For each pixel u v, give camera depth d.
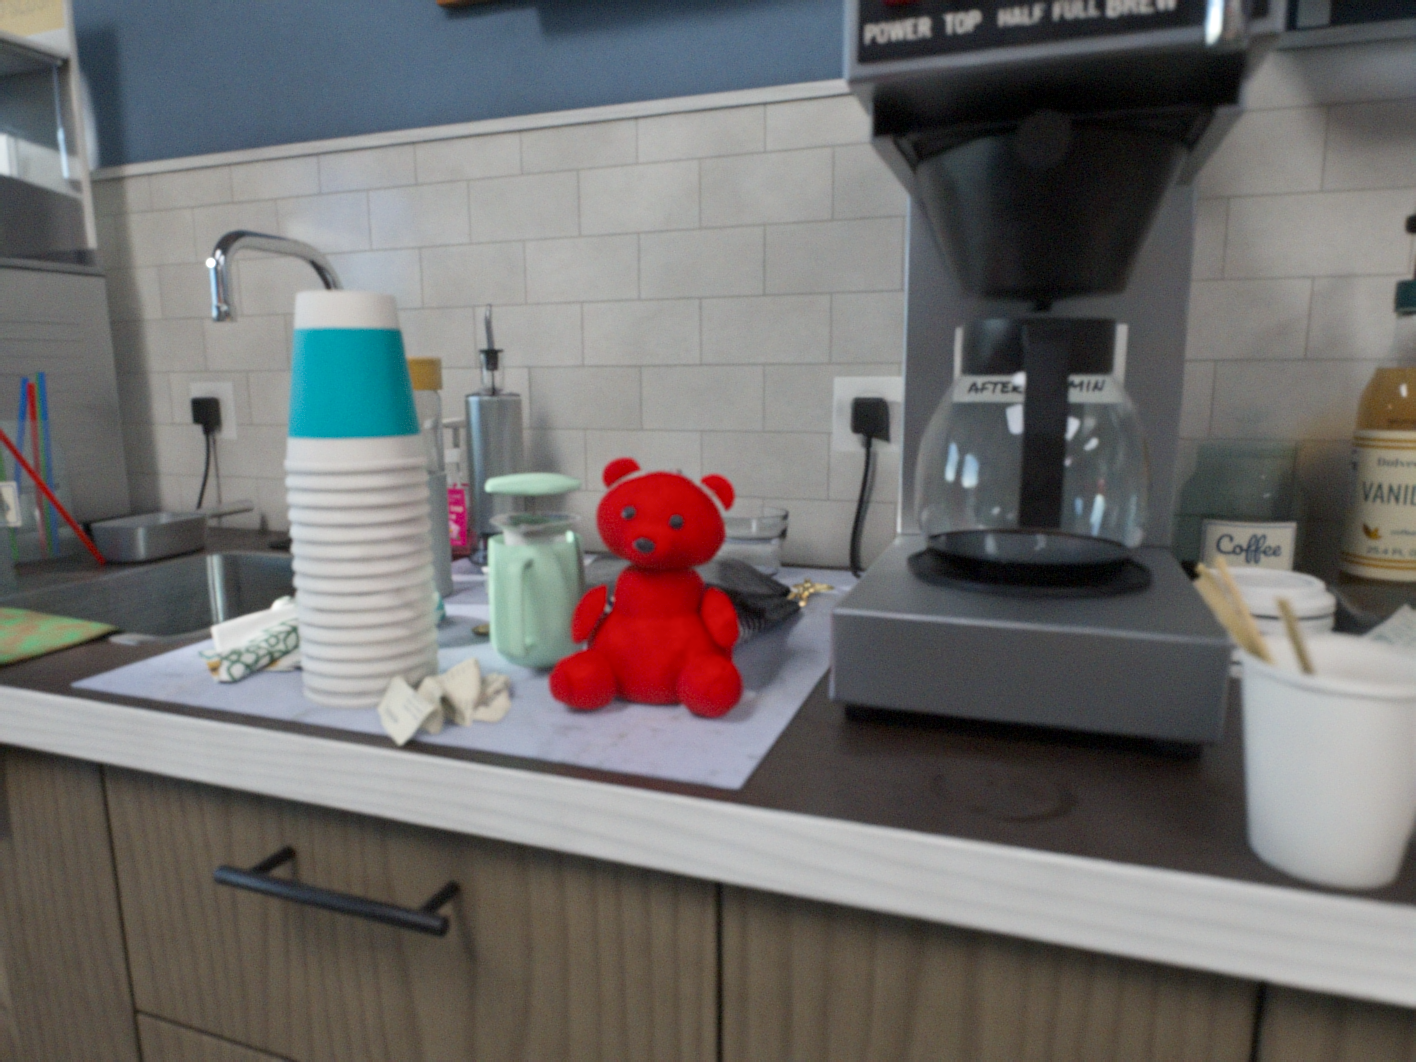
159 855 0.659
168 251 1.312
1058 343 0.528
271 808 0.612
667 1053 0.535
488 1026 0.579
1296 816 0.391
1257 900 0.389
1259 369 0.877
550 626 0.666
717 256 1.040
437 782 0.529
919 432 0.793
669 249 1.058
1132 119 0.515
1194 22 0.454
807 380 1.028
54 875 0.706
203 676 0.672
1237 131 0.851
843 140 0.973
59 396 1.219
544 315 1.125
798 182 0.996
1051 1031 0.454
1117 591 0.583
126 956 0.695
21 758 0.696
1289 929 0.386
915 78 0.507
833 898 0.456
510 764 0.520
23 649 0.732
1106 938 0.413
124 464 1.314
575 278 1.103
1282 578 0.696
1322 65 0.820
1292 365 0.867
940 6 0.492
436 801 0.532
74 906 0.703
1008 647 0.528
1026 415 0.530
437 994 0.589
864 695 0.562
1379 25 0.798
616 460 0.608
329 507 0.582
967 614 0.541
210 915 0.651
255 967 0.644
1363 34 0.803
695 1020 0.525
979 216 0.574
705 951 0.515
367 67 1.168
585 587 0.696
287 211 1.230
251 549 1.184
